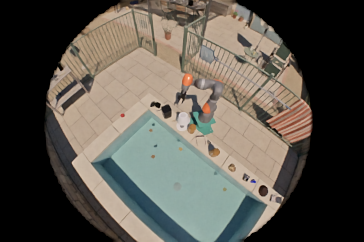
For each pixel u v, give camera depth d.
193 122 2.532
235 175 1.650
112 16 4.678
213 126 2.527
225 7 4.547
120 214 1.382
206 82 1.393
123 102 2.682
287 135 2.185
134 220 1.365
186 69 2.976
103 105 2.630
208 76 3.127
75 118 2.467
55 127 2.346
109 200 1.443
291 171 2.161
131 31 3.980
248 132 2.502
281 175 2.132
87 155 1.669
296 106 1.702
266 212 1.426
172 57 3.387
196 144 1.820
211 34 4.059
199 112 2.182
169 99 2.766
